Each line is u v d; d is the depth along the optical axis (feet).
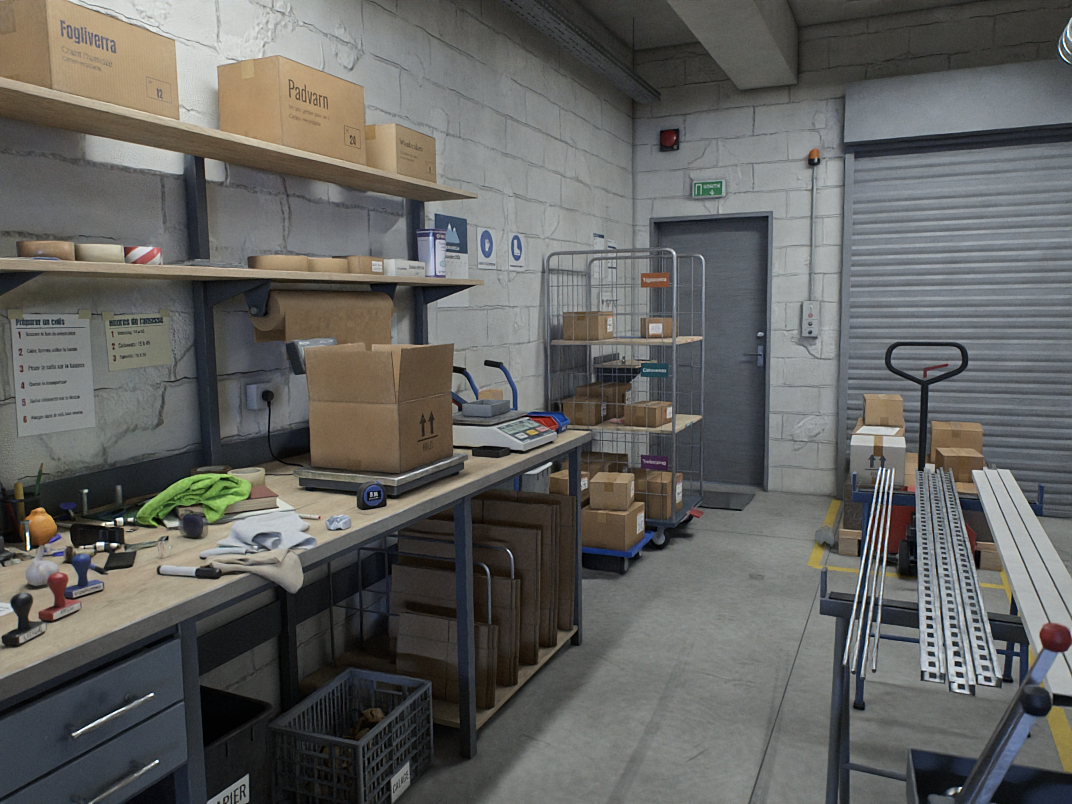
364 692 8.631
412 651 9.366
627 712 9.470
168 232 7.884
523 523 10.672
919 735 8.883
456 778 8.197
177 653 4.931
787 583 13.715
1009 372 17.776
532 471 13.319
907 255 18.384
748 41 15.845
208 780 6.004
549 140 16.009
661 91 20.304
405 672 9.394
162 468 7.843
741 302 20.578
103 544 5.841
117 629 4.452
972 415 18.123
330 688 8.340
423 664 9.302
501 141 14.157
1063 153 17.038
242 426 8.848
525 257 15.191
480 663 9.014
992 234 17.684
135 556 5.734
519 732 9.061
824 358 19.432
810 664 10.652
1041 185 17.229
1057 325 17.332
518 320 15.008
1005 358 17.759
